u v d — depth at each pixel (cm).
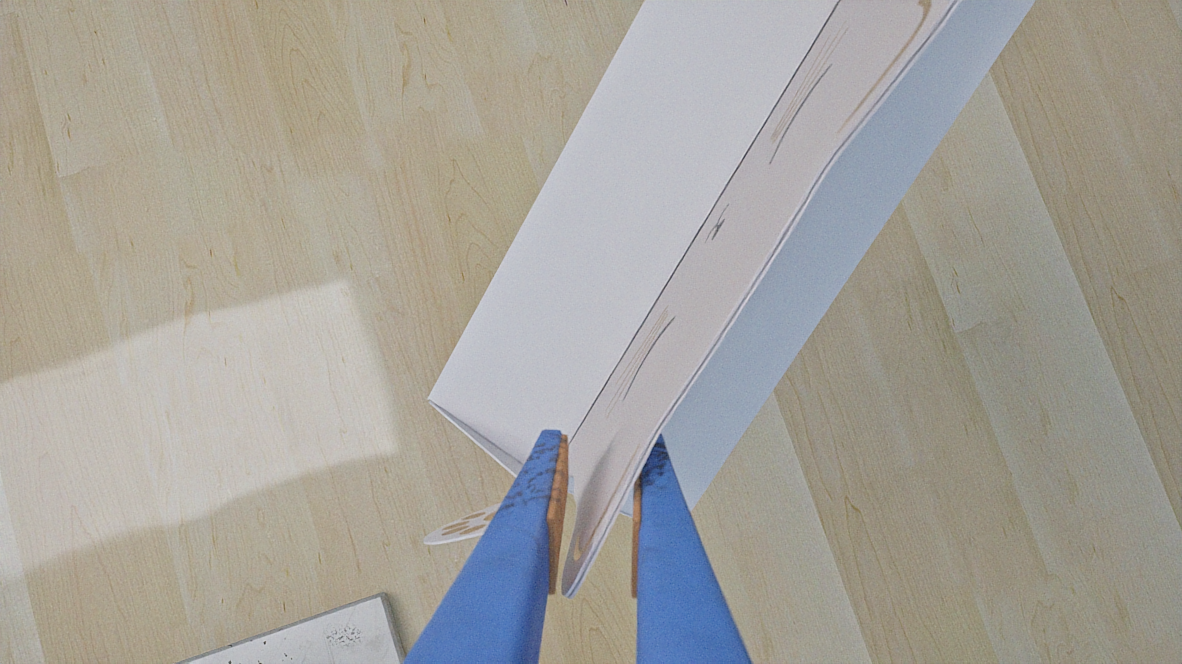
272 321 53.5
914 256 56.5
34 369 52.3
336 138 55.6
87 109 55.0
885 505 53.9
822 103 16.8
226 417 52.5
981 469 54.6
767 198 17.0
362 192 55.1
